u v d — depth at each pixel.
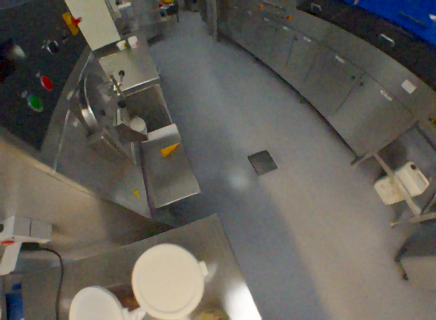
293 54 1.515
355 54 0.904
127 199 0.444
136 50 1.001
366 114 1.041
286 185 1.342
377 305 0.795
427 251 0.659
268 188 1.340
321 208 1.223
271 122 1.690
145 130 0.589
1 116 0.117
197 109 1.839
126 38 1.211
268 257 1.087
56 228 0.353
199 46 2.785
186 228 0.389
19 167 0.157
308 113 1.747
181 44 2.910
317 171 1.386
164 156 0.795
